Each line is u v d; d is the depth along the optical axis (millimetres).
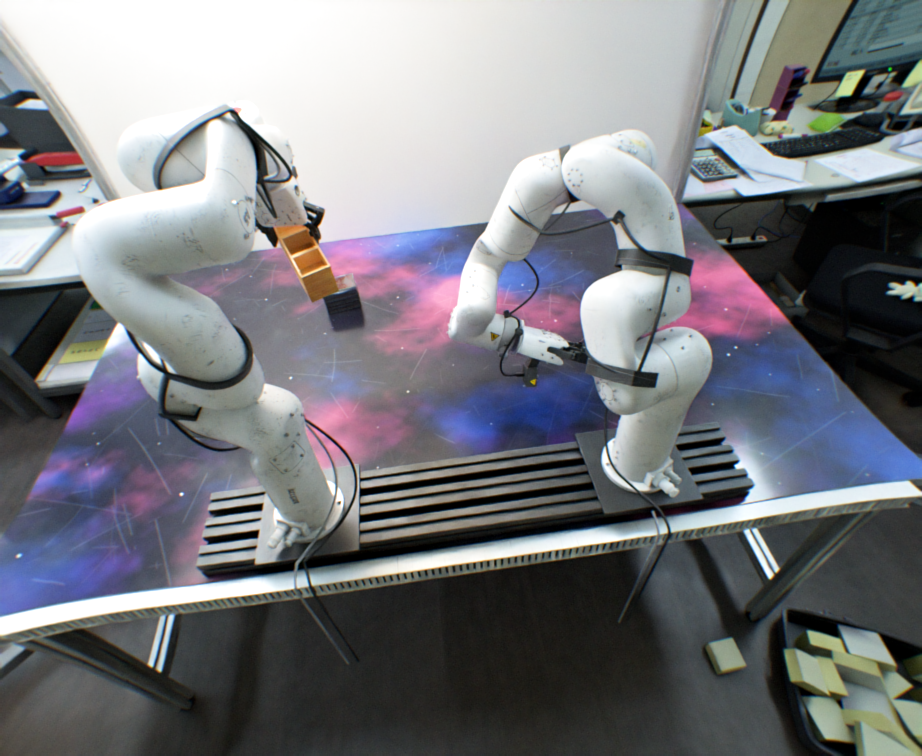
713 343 1243
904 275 1593
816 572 1631
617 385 716
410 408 1163
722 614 1566
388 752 1381
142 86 1315
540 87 1437
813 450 1012
